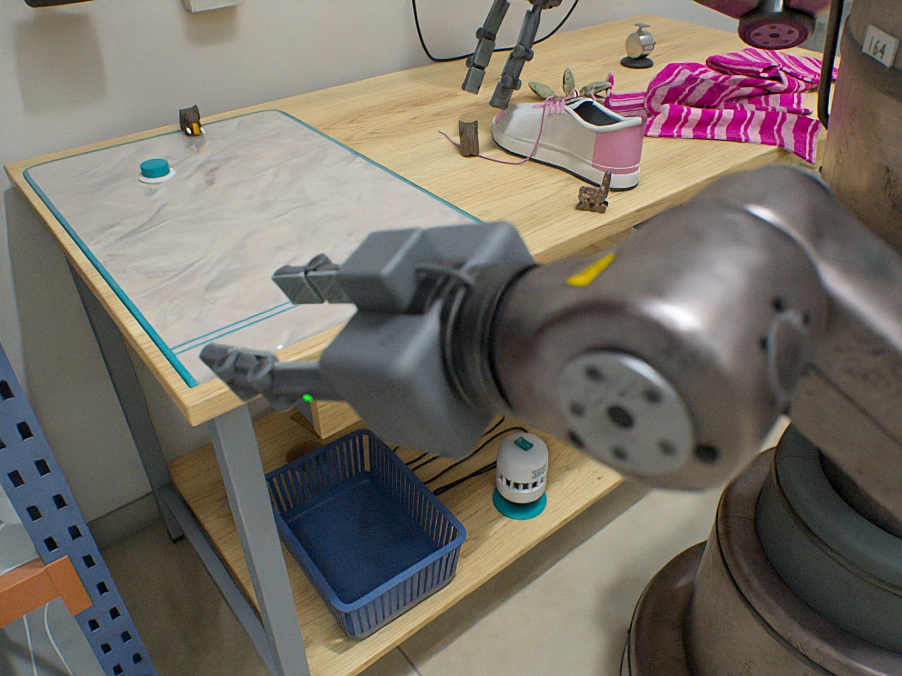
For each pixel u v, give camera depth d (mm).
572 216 875
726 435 208
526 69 1355
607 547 1450
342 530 1260
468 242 314
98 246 819
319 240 829
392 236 306
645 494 1560
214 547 1453
